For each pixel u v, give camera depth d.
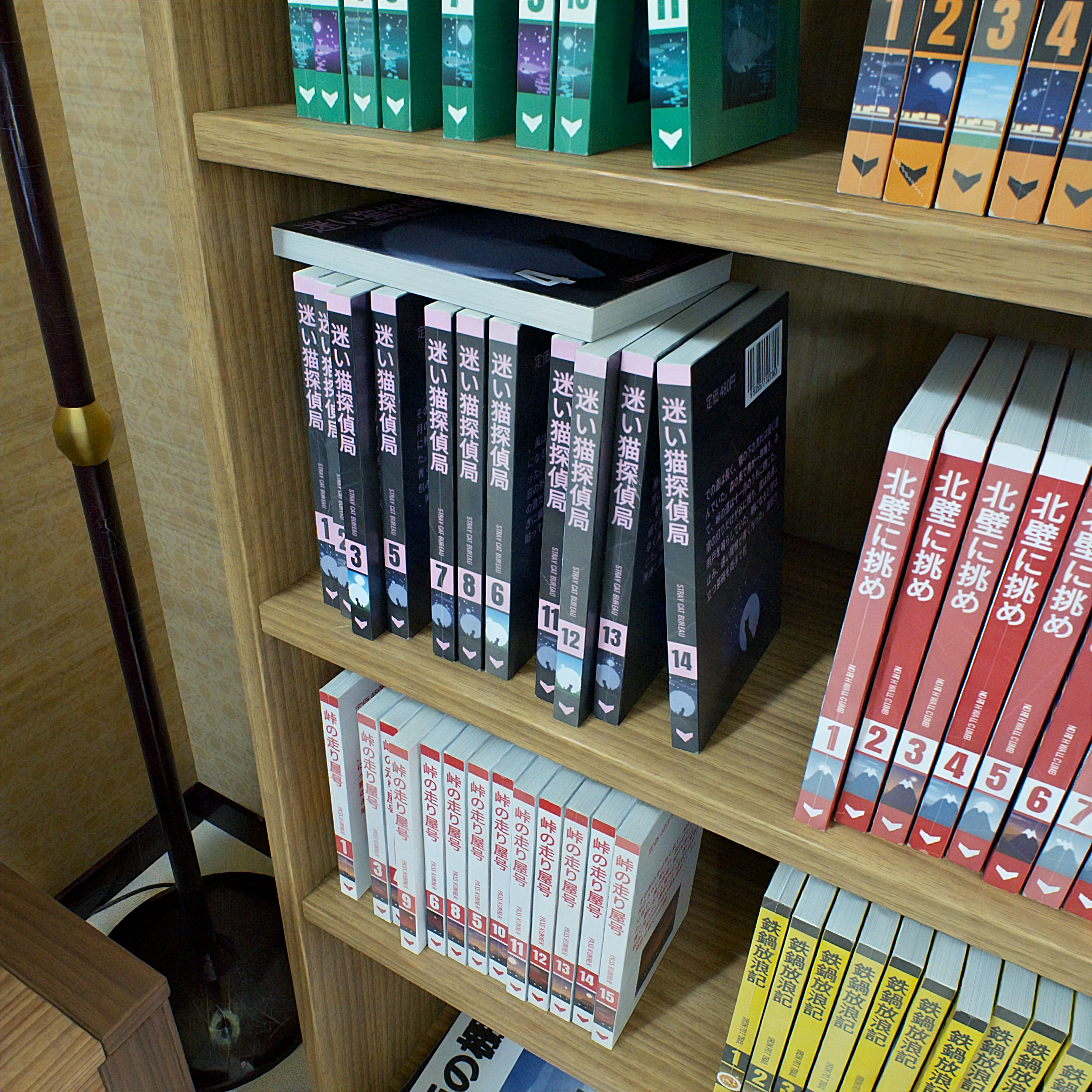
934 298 0.488
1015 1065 0.403
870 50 0.266
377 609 0.474
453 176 0.329
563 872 0.501
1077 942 0.344
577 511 0.376
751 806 0.395
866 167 0.280
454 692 0.452
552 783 0.489
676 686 0.406
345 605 0.491
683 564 0.376
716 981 0.590
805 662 0.480
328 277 0.410
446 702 0.458
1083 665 0.308
